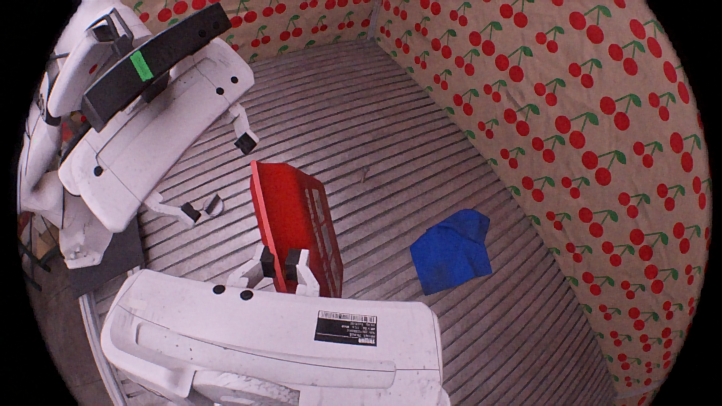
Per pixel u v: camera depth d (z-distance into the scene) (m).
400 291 0.629
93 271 0.447
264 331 0.128
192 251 0.579
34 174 0.207
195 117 0.200
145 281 0.134
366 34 1.077
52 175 0.298
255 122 0.786
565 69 0.497
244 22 0.748
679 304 0.312
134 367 0.084
